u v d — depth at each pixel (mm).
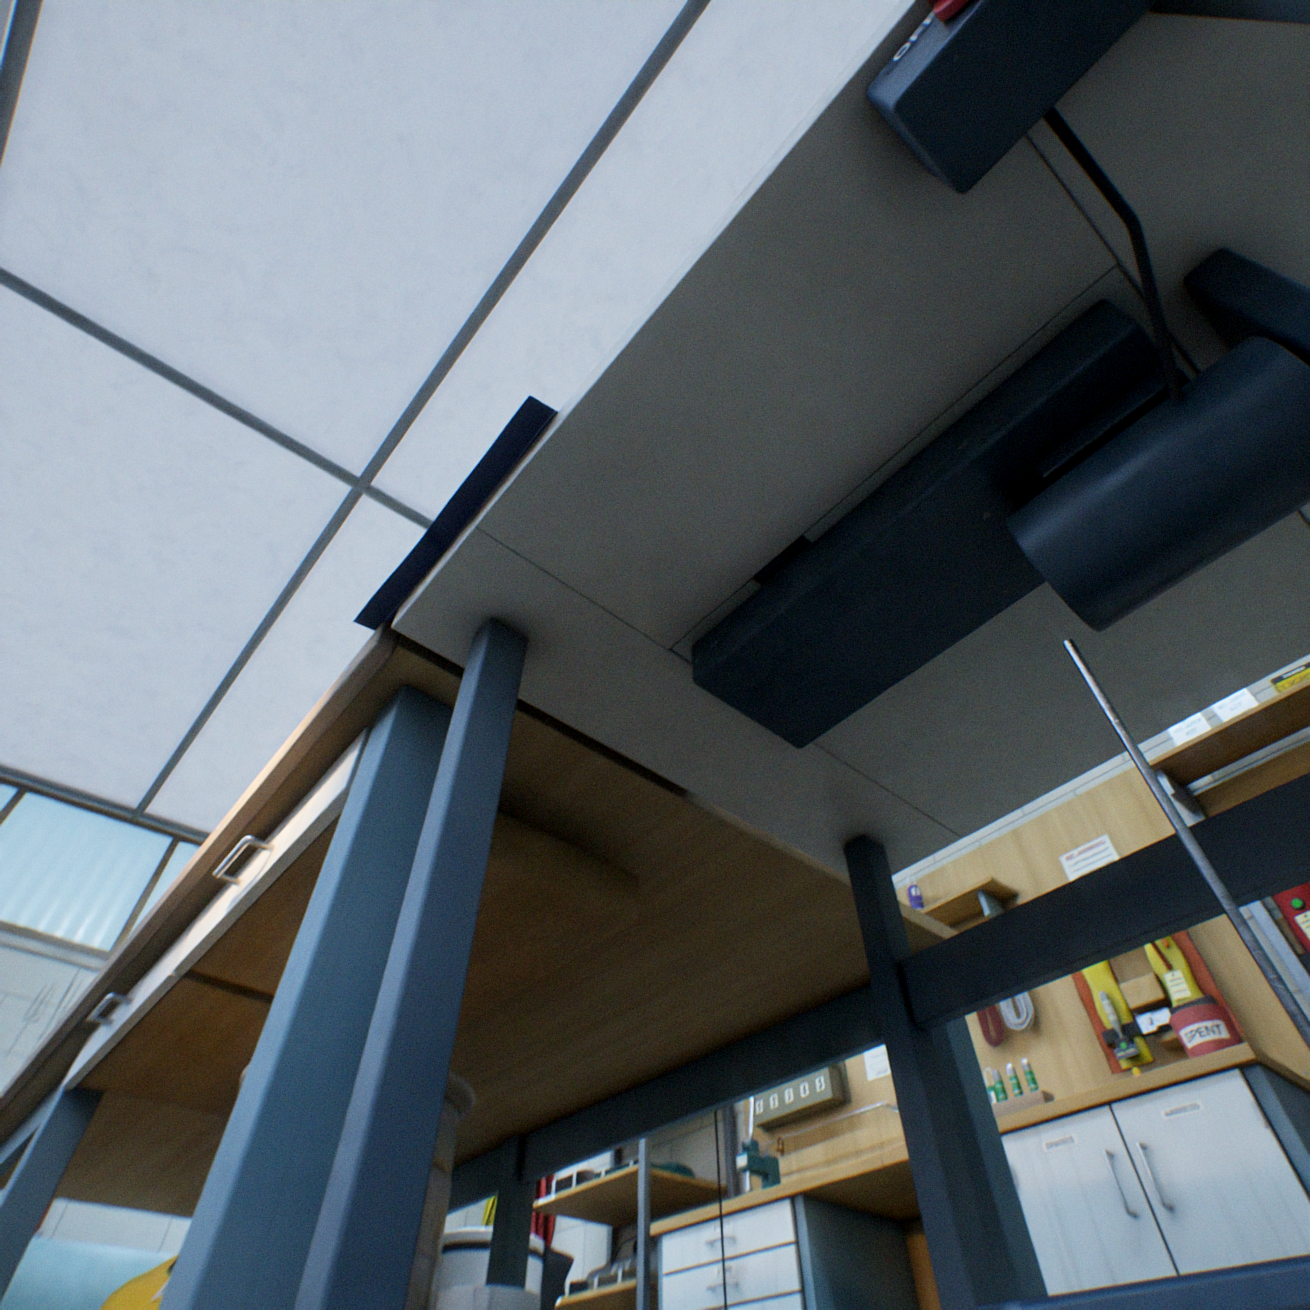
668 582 804
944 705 924
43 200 2401
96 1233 3445
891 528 687
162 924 1244
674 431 694
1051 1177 1986
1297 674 2477
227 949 1107
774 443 702
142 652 3672
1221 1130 1778
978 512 677
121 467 3013
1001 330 635
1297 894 2274
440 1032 525
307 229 2468
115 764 4245
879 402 676
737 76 2251
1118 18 439
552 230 2523
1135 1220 1816
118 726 4026
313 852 947
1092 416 618
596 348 2775
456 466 3091
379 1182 449
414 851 780
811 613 750
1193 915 735
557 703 920
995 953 864
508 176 2407
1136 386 597
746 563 788
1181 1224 1751
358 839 746
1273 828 718
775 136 2349
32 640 3582
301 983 637
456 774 669
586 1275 3743
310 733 943
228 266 2536
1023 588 731
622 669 884
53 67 2181
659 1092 1674
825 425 690
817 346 644
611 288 2639
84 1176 2168
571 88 2260
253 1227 524
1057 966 805
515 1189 1866
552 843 1030
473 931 589
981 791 1032
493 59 2194
